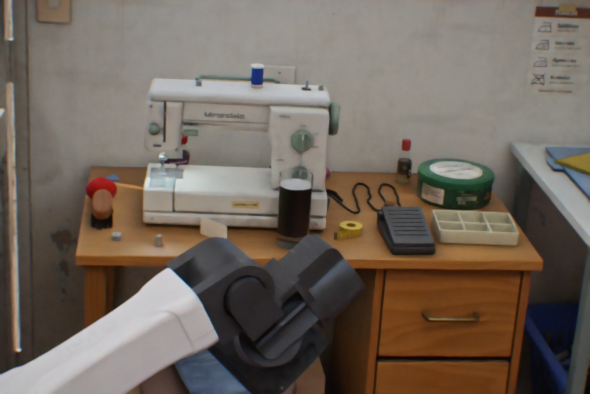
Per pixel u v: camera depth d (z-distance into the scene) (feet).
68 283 9.635
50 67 8.998
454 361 8.448
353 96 9.339
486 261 8.063
